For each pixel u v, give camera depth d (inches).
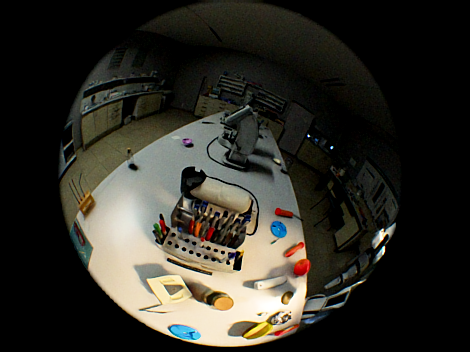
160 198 16.27
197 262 9.32
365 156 83.65
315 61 50.47
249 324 4.27
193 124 44.73
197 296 7.35
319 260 41.45
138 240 9.85
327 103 117.40
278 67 110.76
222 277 10.45
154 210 14.32
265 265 13.02
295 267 11.94
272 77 122.81
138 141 72.02
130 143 66.65
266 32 39.94
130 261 6.99
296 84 118.93
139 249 9.03
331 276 29.53
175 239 10.02
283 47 57.11
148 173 18.83
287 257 14.61
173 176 20.80
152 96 100.02
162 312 3.26
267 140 60.94
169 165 22.58
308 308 6.53
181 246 9.69
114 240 7.50
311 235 56.94
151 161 21.40
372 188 61.23
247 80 133.23
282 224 19.72
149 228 11.96
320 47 24.12
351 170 114.19
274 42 54.09
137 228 10.99
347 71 25.47
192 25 35.38
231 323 4.43
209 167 26.57
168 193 17.61
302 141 155.51
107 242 6.42
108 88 39.10
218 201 14.75
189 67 128.56
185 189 14.57
